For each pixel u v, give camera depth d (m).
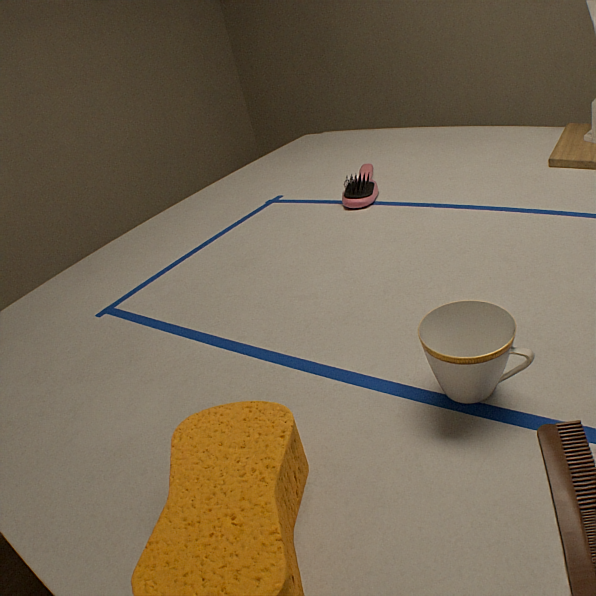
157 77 2.111
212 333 0.626
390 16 1.864
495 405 0.411
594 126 0.879
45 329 0.754
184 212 1.108
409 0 1.778
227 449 0.361
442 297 0.577
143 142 2.121
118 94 1.974
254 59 2.382
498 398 0.417
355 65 2.087
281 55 2.279
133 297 0.776
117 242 1.043
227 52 2.407
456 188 0.868
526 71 1.665
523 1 1.522
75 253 1.948
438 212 0.792
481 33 1.688
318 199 0.972
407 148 1.163
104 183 2.003
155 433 0.483
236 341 0.598
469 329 0.447
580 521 0.289
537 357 0.448
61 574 0.348
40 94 1.700
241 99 2.542
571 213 0.687
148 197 2.193
